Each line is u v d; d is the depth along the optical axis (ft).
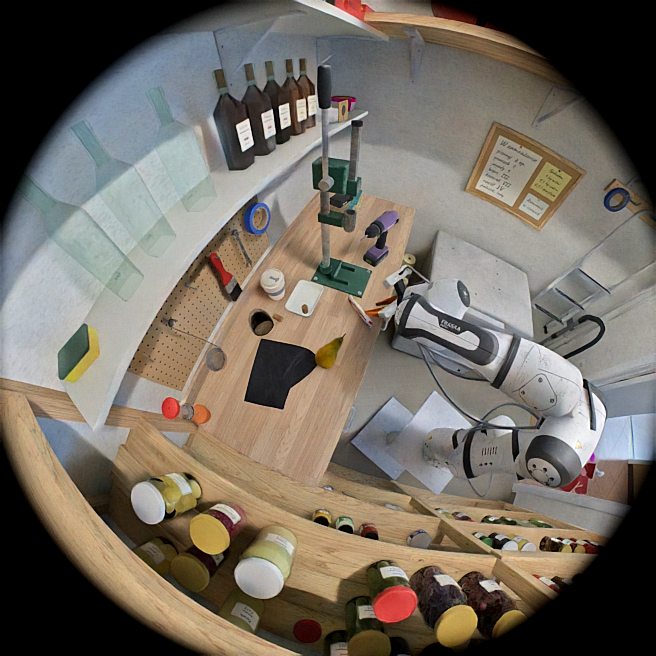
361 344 2.745
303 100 1.417
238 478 2.210
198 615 0.261
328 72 0.807
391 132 2.660
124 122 0.623
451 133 2.255
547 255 3.041
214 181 1.405
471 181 2.775
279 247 3.223
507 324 3.026
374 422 4.998
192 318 2.025
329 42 1.524
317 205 3.844
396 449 2.688
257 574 0.678
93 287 0.920
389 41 1.372
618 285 2.205
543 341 4.588
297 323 2.853
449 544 1.791
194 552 0.813
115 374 0.776
